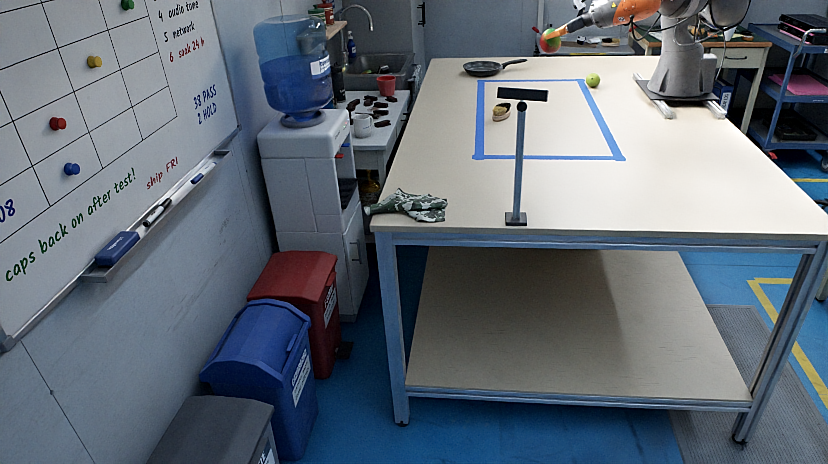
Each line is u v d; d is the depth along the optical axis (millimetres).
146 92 1458
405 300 2652
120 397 1394
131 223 1410
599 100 2362
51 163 1135
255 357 1645
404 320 2526
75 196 1208
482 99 2445
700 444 1867
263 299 1867
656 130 2037
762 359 1689
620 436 1920
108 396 1347
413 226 1518
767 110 4112
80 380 1249
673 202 1560
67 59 1170
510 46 4187
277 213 2248
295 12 2614
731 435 1888
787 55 3959
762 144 3616
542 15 4011
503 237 1514
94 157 1266
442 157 1913
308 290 2000
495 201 1617
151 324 1527
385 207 1573
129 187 1399
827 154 3555
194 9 1685
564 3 3972
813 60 3952
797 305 1519
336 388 2187
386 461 1885
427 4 4095
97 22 1259
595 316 2133
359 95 3052
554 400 1840
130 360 1435
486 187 1698
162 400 1584
